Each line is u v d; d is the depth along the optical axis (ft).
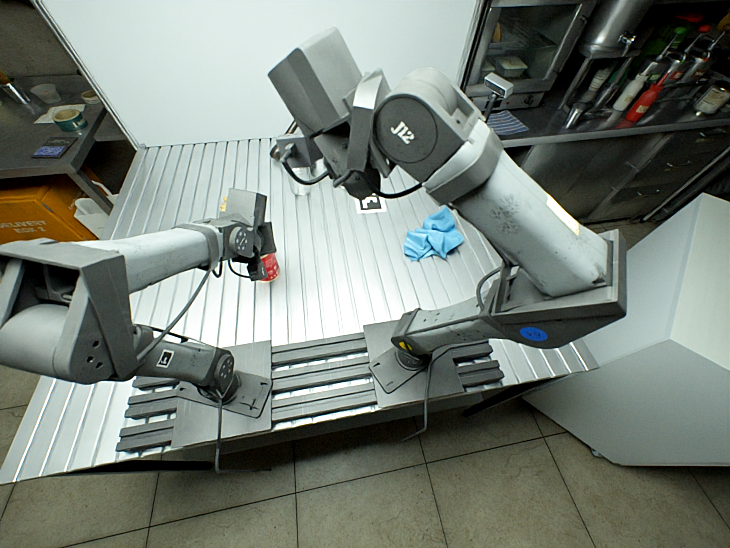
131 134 3.585
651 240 4.023
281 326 2.416
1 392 4.850
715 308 2.676
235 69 3.239
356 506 4.101
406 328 1.663
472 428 4.676
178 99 3.383
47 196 4.551
